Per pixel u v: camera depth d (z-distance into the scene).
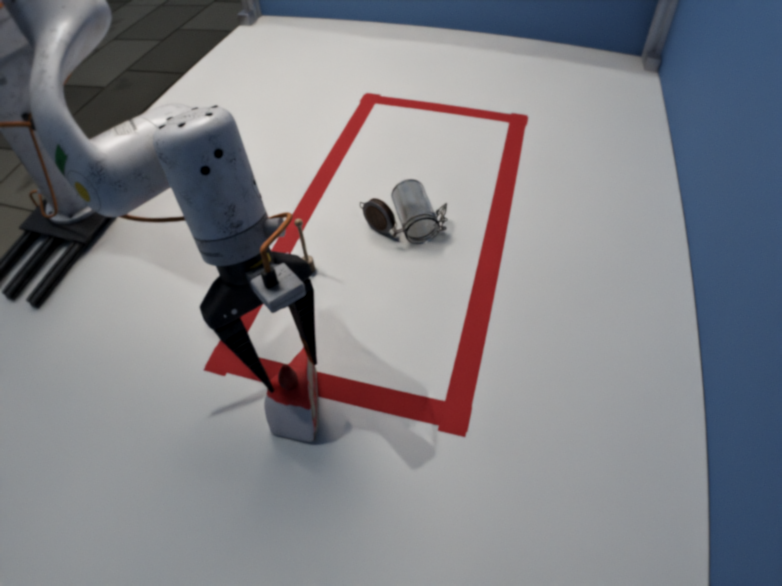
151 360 0.690
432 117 1.040
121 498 0.568
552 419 0.622
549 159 0.944
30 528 0.540
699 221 0.767
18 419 0.632
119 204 0.412
